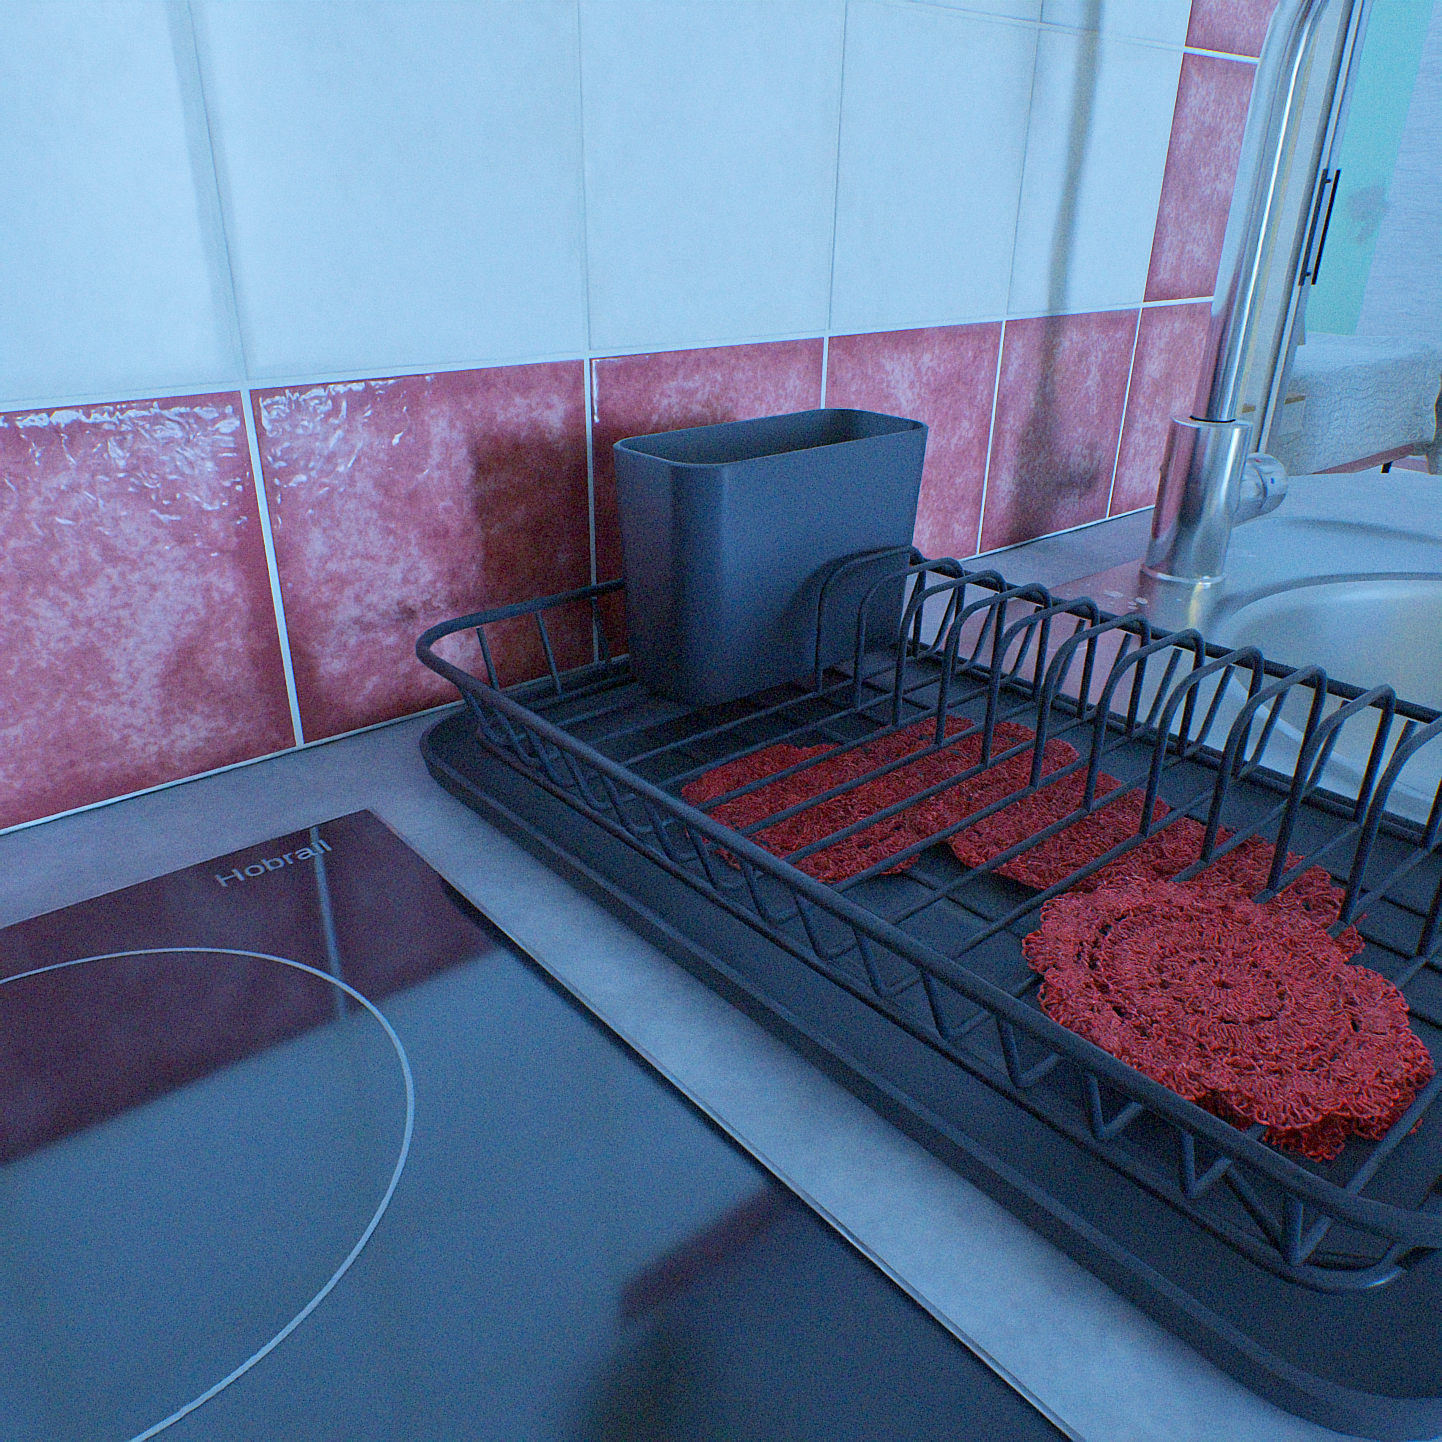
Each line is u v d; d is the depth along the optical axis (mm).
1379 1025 309
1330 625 761
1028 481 799
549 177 493
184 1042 332
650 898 402
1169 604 706
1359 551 817
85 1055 326
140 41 383
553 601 516
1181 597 718
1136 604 705
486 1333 249
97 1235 271
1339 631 766
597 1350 246
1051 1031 255
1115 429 848
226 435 443
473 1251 269
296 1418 232
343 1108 309
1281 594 736
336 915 390
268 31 407
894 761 455
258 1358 243
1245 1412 240
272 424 453
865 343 651
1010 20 642
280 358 447
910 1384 240
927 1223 283
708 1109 311
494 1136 301
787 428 547
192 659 463
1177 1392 244
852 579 522
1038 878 399
